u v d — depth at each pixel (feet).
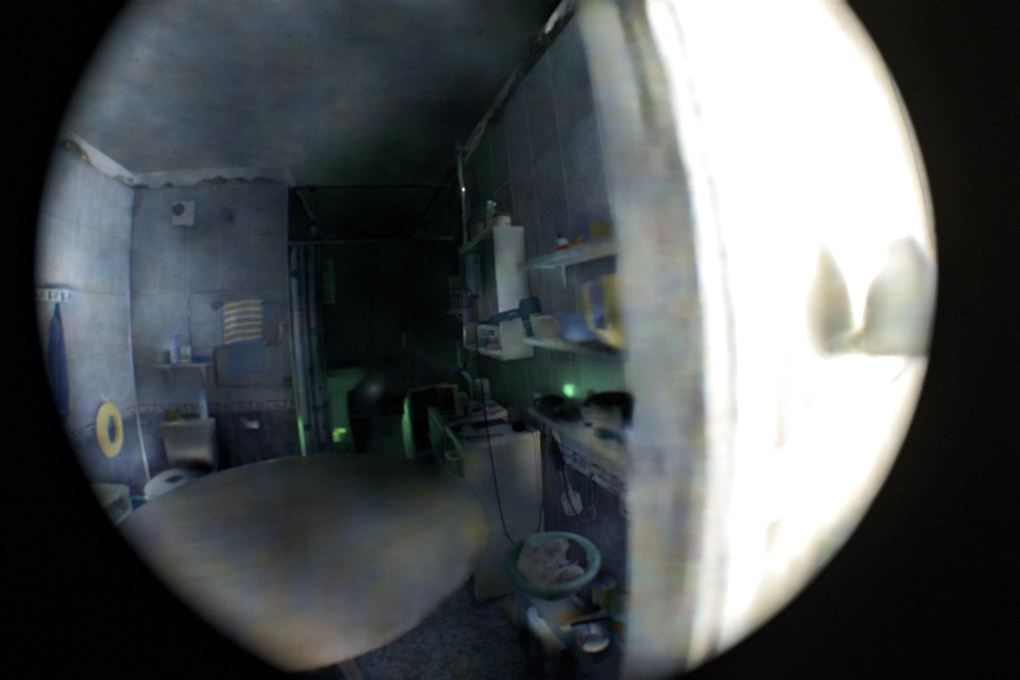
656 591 1.359
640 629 1.418
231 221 8.237
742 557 1.140
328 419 8.979
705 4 1.432
